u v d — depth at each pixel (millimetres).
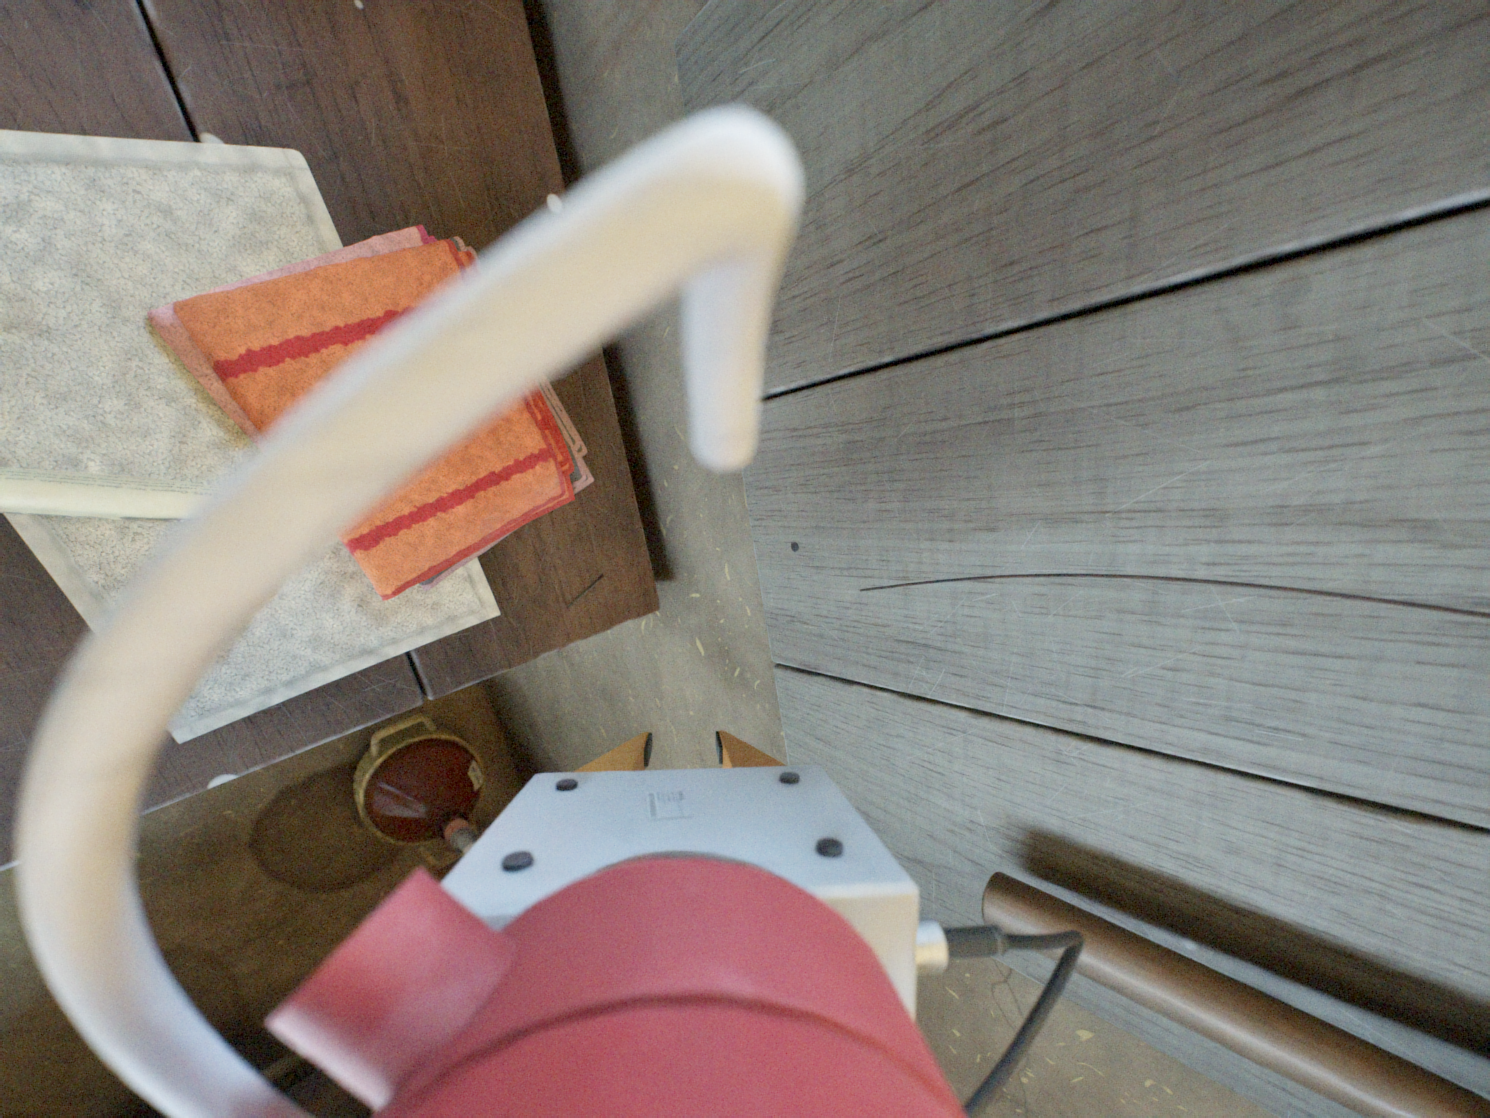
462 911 65
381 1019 54
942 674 298
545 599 412
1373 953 203
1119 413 201
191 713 286
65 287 239
